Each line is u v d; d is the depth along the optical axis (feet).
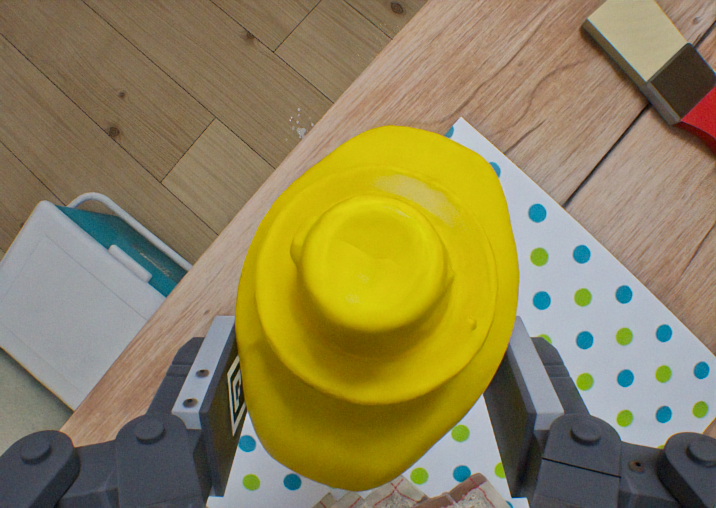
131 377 1.123
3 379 3.212
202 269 1.111
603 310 1.075
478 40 1.078
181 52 3.924
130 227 3.856
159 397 0.348
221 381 0.350
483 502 1.080
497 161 1.074
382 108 1.089
